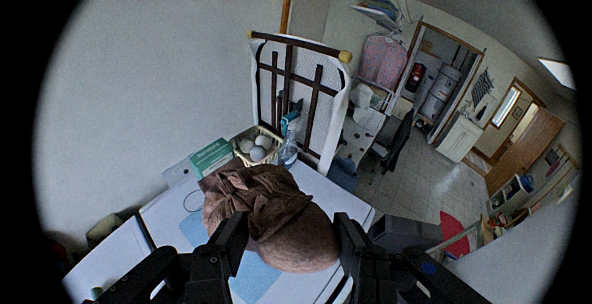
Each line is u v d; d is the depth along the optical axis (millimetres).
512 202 1480
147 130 486
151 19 296
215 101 710
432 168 2493
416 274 51
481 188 2358
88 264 226
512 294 278
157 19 312
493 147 3043
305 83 599
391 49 1606
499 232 788
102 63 236
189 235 461
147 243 392
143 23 282
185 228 473
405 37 2439
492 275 478
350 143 1301
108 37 212
